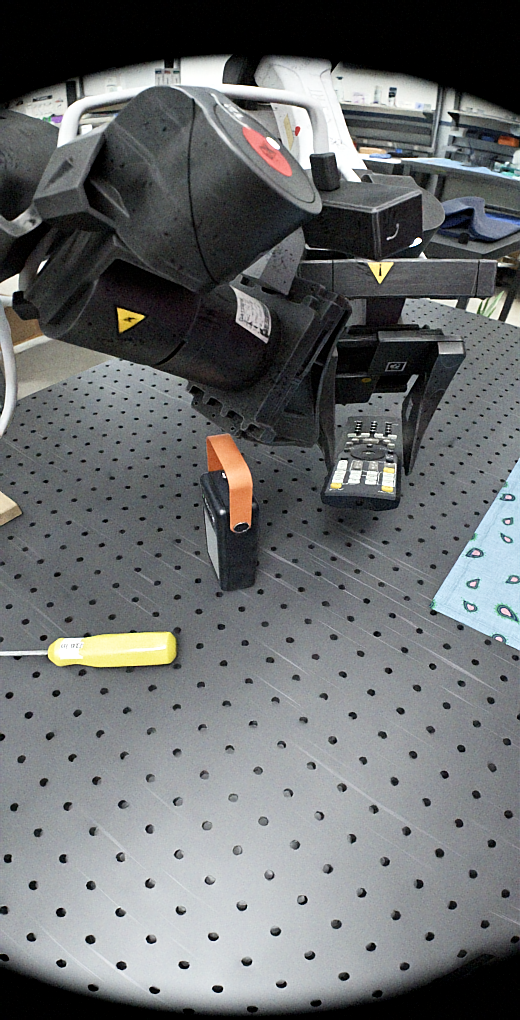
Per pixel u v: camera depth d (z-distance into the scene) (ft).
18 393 7.305
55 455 1.795
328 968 0.753
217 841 0.925
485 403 2.106
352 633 1.276
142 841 0.920
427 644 1.254
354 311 1.165
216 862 0.896
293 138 1.220
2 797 0.968
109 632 1.268
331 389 1.146
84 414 1.991
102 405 2.041
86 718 1.104
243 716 1.116
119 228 0.506
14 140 0.494
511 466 1.789
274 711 1.125
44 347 8.442
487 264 0.892
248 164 0.415
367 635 1.272
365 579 1.403
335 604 1.340
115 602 1.335
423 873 0.877
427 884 0.862
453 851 0.905
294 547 1.487
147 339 0.657
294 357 0.786
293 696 1.152
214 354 0.731
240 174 0.424
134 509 1.596
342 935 0.798
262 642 1.254
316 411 1.048
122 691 1.154
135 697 1.144
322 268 0.911
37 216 0.512
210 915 0.825
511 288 5.789
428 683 1.177
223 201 0.451
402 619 1.308
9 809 0.951
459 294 0.927
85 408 2.024
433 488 1.691
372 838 0.929
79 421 1.965
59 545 1.480
